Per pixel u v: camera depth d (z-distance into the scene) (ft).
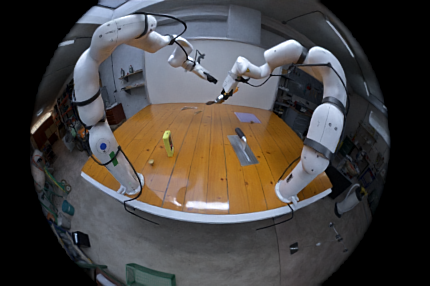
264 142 2.212
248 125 2.823
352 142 3.898
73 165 3.317
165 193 1.212
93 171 1.182
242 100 4.169
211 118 3.041
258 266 1.443
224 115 3.276
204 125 2.681
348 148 4.620
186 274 1.320
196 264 1.703
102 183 1.070
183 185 1.340
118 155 0.831
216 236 2.613
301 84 5.462
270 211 1.024
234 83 1.700
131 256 1.320
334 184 2.396
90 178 1.045
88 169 1.168
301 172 0.845
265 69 1.217
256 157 1.824
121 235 1.863
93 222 1.569
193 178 1.444
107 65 4.174
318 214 2.344
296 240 1.836
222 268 1.583
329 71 0.279
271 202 1.119
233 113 3.474
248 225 2.885
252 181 1.417
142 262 1.295
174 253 1.951
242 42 2.491
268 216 0.972
